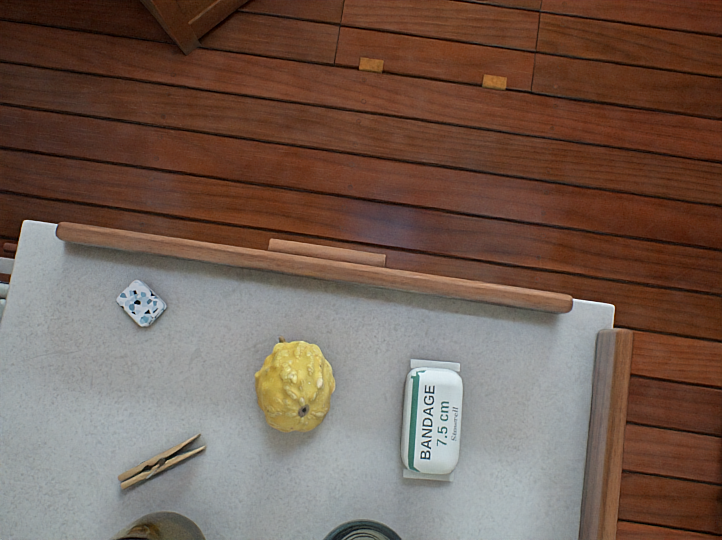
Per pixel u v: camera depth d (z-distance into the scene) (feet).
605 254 4.620
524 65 4.808
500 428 1.666
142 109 4.756
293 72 4.797
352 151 4.717
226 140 4.726
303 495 1.643
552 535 1.632
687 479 4.436
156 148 4.717
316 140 4.728
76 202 4.684
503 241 4.631
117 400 1.674
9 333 1.696
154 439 1.661
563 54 4.825
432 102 4.768
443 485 1.647
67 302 1.707
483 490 1.646
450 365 1.624
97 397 1.675
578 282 4.593
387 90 4.780
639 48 4.825
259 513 1.637
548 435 1.664
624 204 4.668
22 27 4.840
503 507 1.640
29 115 4.749
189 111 4.755
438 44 4.828
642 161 4.711
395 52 4.820
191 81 4.787
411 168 4.701
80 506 1.639
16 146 4.718
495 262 4.630
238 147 4.719
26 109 4.759
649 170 4.702
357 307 1.707
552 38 4.835
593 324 1.702
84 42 4.825
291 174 4.693
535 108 4.764
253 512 1.638
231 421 1.667
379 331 1.698
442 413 1.552
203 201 4.666
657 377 4.511
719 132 4.742
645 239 4.656
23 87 4.777
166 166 4.700
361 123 4.745
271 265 1.621
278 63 4.806
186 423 1.666
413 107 4.763
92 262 1.721
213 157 4.709
